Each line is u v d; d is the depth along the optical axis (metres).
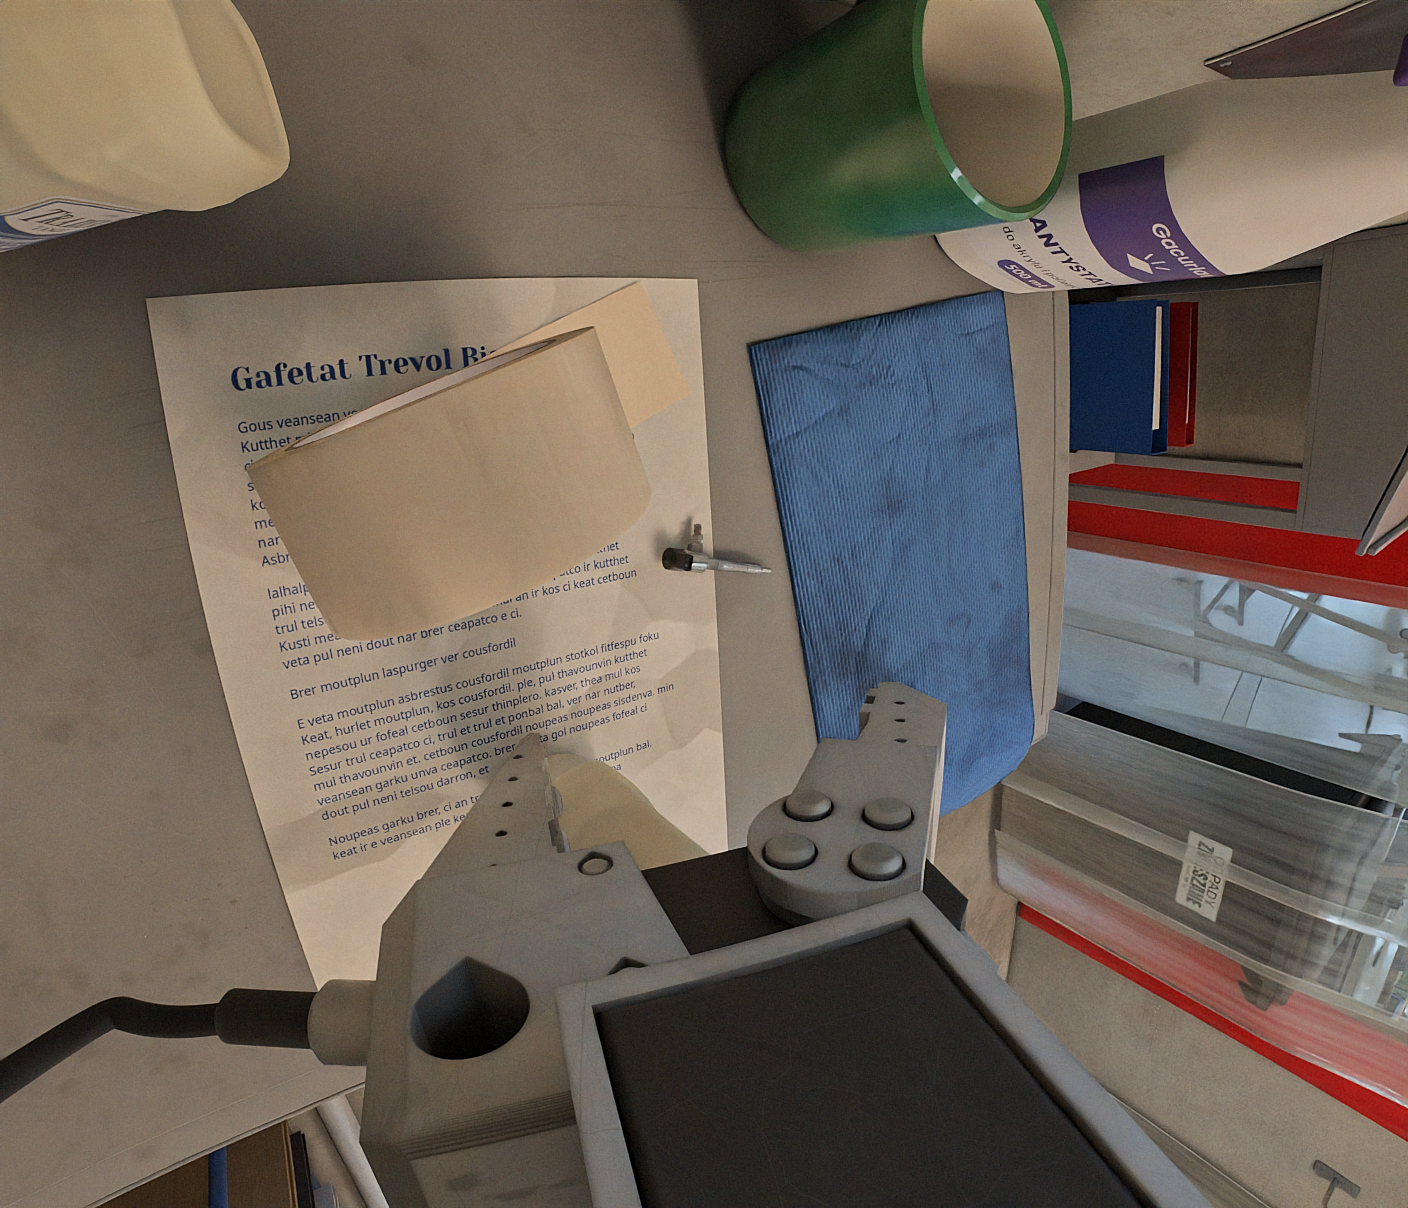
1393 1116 1.654
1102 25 0.298
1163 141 0.225
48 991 0.196
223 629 0.206
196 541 0.197
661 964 0.054
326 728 0.229
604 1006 0.050
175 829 0.209
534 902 0.084
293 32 0.179
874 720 0.140
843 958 0.052
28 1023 0.195
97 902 0.200
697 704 0.306
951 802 0.422
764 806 0.341
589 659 0.275
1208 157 0.216
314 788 0.231
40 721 0.184
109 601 0.188
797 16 0.261
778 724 0.334
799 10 0.261
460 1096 0.058
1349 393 0.951
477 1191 0.057
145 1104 0.218
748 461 0.295
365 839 0.243
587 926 0.080
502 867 0.091
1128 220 0.249
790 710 0.336
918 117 0.186
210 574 0.201
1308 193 0.208
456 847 0.109
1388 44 0.324
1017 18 0.207
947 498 0.360
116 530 0.186
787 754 0.341
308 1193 1.134
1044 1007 2.676
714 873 0.094
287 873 0.231
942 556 0.367
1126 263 0.278
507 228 0.225
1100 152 0.244
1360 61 0.342
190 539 0.196
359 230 0.203
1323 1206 1.757
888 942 0.053
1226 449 1.715
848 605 0.338
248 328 0.192
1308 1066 1.811
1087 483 2.077
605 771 0.230
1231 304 1.608
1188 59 0.336
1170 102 0.224
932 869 0.090
